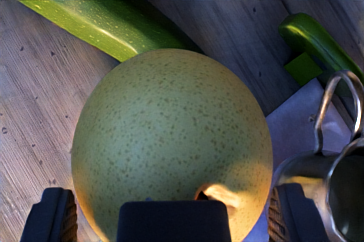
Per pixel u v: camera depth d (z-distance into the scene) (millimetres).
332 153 430
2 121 434
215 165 262
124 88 279
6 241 419
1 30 447
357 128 396
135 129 265
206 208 210
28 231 253
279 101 500
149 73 280
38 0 424
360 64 528
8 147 432
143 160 260
